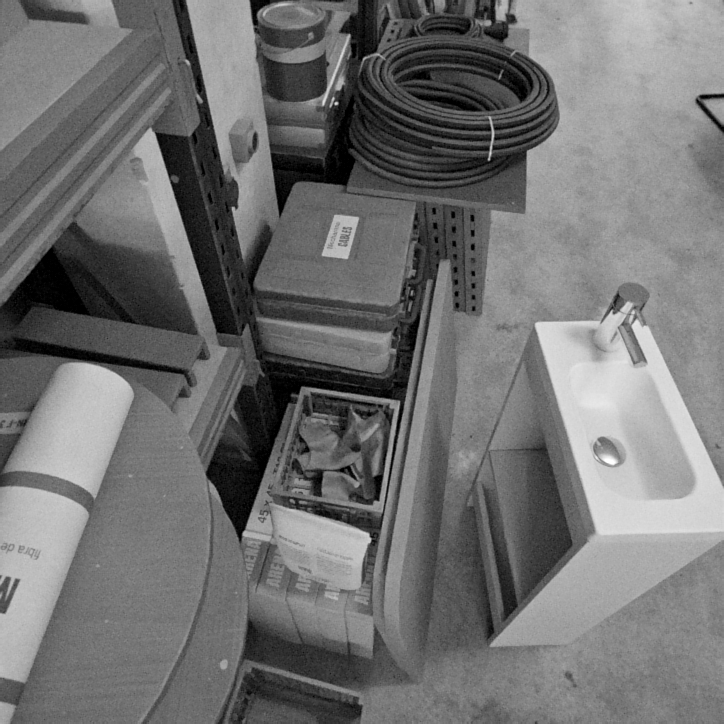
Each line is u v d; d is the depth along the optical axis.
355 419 1.288
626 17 4.058
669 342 2.138
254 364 1.160
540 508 1.338
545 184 2.774
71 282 1.136
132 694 0.492
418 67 1.582
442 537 1.663
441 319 1.433
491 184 1.367
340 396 1.308
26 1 0.738
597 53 3.689
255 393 1.219
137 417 0.671
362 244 1.254
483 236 1.967
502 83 1.572
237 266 0.984
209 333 1.311
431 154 1.291
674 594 1.564
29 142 0.482
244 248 1.448
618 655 1.468
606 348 1.010
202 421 0.981
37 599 0.485
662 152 2.956
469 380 2.023
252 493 1.748
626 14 4.092
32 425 0.564
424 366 1.332
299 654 1.467
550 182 2.785
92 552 0.570
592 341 1.033
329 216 1.321
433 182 1.343
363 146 1.401
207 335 1.301
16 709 0.485
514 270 2.385
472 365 2.066
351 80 1.832
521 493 1.362
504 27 1.814
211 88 1.118
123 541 0.577
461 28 1.875
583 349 1.021
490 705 1.397
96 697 0.491
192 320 1.221
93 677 0.500
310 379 1.359
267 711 1.388
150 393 0.693
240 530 1.674
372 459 1.246
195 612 0.536
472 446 1.854
